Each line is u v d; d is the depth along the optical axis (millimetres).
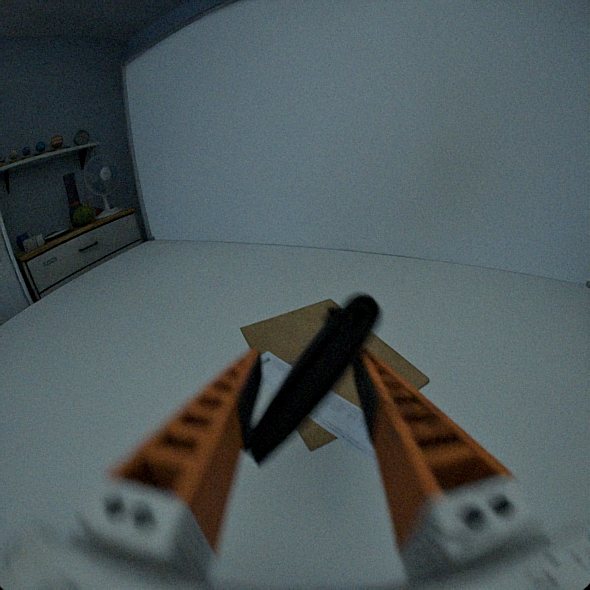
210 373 427
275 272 758
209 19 613
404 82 543
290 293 645
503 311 487
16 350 481
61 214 1345
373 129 648
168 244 1141
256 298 638
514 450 228
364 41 519
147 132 964
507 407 288
